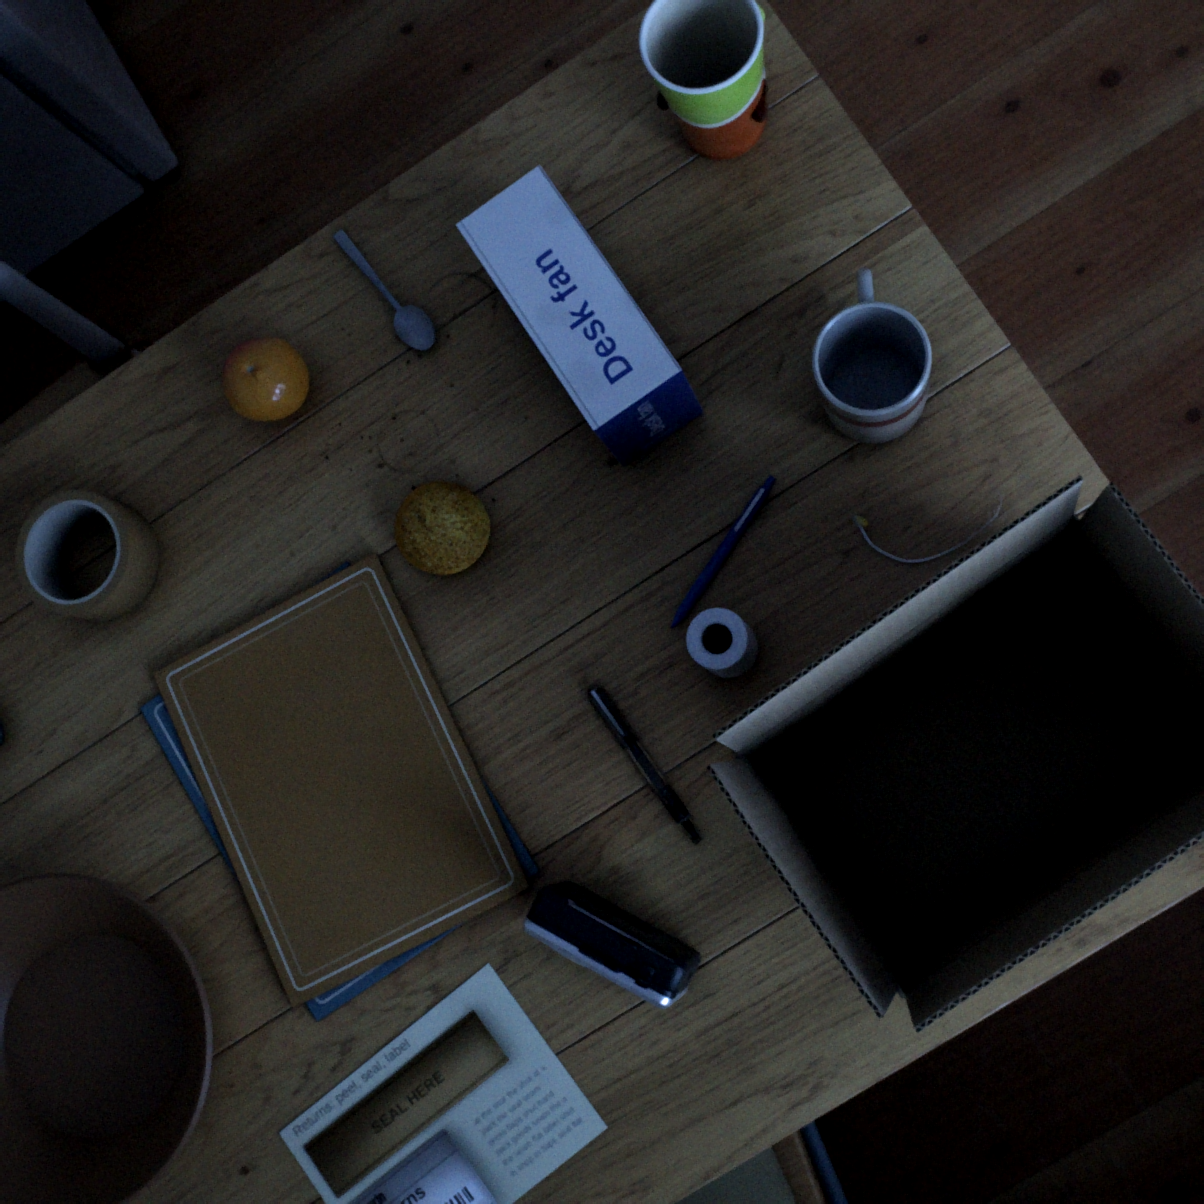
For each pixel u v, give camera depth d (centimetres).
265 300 122.8
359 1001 113.1
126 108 193.6
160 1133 110.9
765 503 112.9
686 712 111.5
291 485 120.1
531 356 117.8
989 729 106.8
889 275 113.2
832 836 107.8
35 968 117.6
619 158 118.7
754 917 108.5
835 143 115.5
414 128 204.4
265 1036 114.1
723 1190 130.7
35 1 181.2
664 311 116.2
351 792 114.6
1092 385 182.3
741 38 109.7
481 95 203.2
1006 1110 172.6
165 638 120.3
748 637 104.1
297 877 114.5
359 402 120.0
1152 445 180.0
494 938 111.8
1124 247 183.9
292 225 205.8
